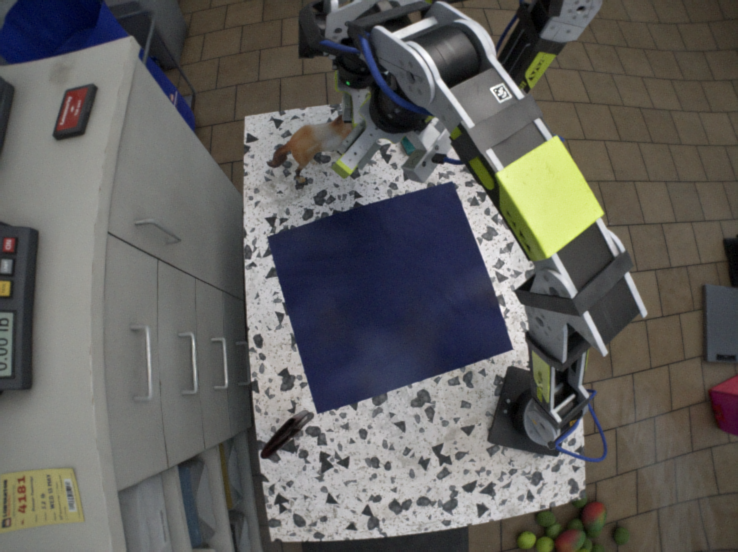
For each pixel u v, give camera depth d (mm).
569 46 1636
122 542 460
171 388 750
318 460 649
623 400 1315
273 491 638
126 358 602
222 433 985
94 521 441
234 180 1510
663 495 1228
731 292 1354
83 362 488
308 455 651
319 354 683
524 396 624
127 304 625
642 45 1649
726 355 1301
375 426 659
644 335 1361
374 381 673
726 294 1353
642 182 1488
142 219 668
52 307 505
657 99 1579
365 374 676
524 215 277
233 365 1150
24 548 434
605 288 280
